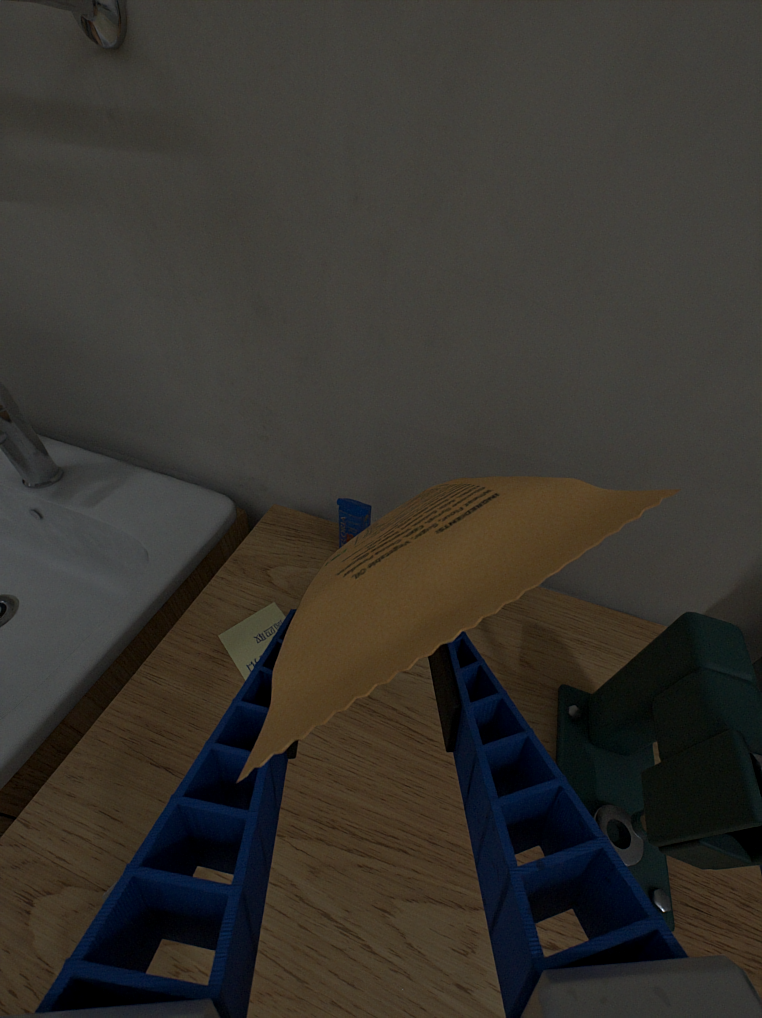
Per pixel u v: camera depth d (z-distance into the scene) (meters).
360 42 0.272
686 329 0.317
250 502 0.658
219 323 0.453
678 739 0.263
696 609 0.500
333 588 0.090
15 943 0.280
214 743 0.075
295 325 0.425
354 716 0.401
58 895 0.298
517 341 0.363
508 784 0.085
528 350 0.365
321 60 0.284
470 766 0.080
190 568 0.538
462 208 0.313
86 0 0.290
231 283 0.417
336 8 0.265
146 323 0.487
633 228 0.288
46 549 0.666
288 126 0.315
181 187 0.371
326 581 0.096
